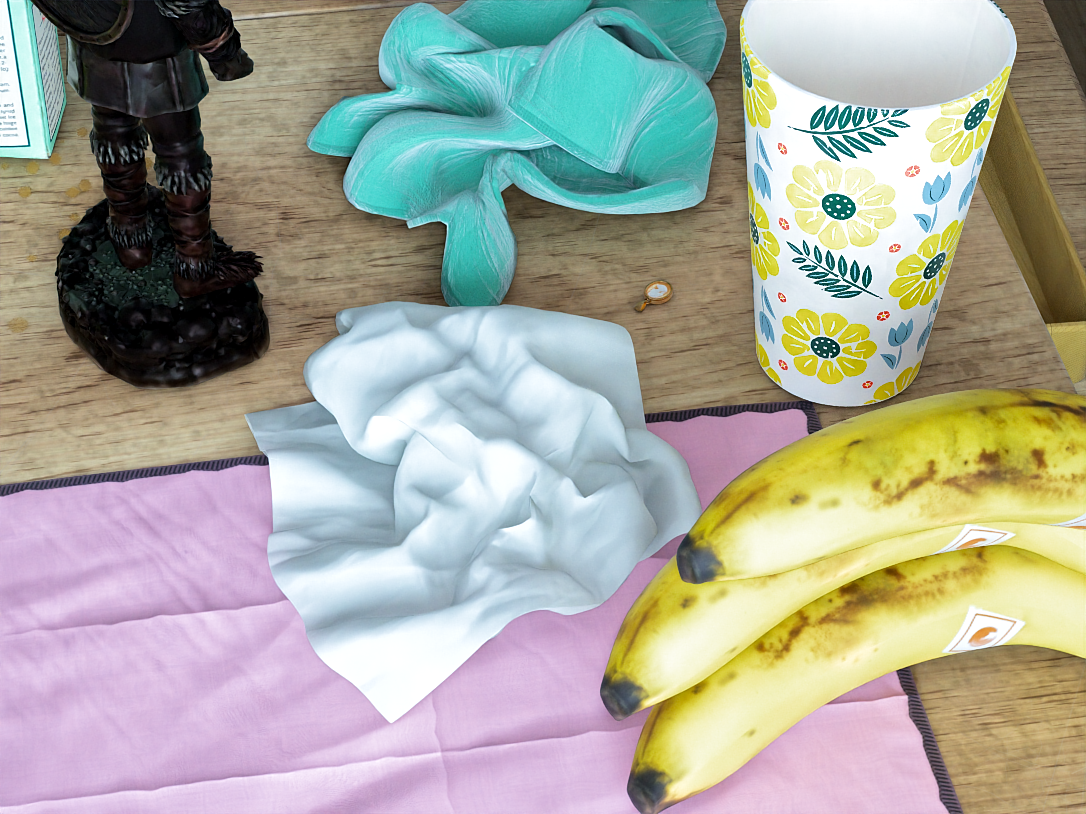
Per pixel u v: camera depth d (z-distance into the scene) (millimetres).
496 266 966
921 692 839
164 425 922
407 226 1003
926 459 760
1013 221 1465
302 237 997
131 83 879
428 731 823
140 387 933
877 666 820
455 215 963
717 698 791
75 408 928
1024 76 1575
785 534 749
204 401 932
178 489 899
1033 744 825
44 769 811
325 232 1000
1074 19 2405
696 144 1024
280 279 980
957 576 826
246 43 1087
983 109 846
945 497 762
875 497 754
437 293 975
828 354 913
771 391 940
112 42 869
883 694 837
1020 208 1459
